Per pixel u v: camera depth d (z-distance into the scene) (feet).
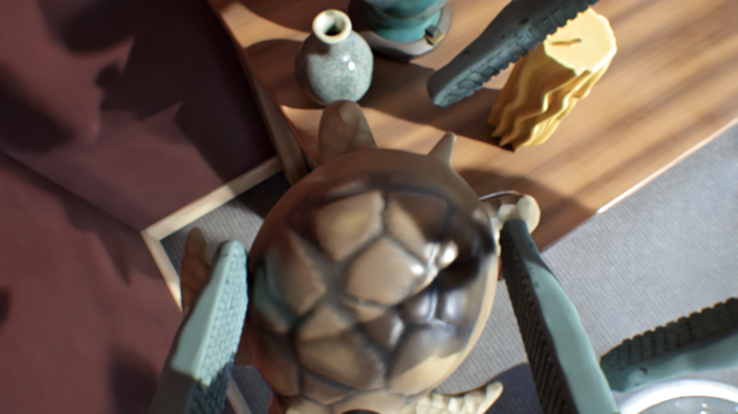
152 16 2.206
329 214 0.544
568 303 0.457
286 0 1.857
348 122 0.607
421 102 1.751
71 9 1.953
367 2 1.579
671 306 4.063
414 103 1.749
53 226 2.446
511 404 3.831
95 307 2.375
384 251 0.525
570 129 1.733
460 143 1.710
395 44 1.746
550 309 0.452
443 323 0.551
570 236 4.210
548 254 4.164
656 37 1.845
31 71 2.092
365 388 0.561
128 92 2.527
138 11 2.141
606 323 4.015
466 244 0.557
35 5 1.855
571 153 1.708
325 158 0.611
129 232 3.626
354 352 0.539
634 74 1.800
